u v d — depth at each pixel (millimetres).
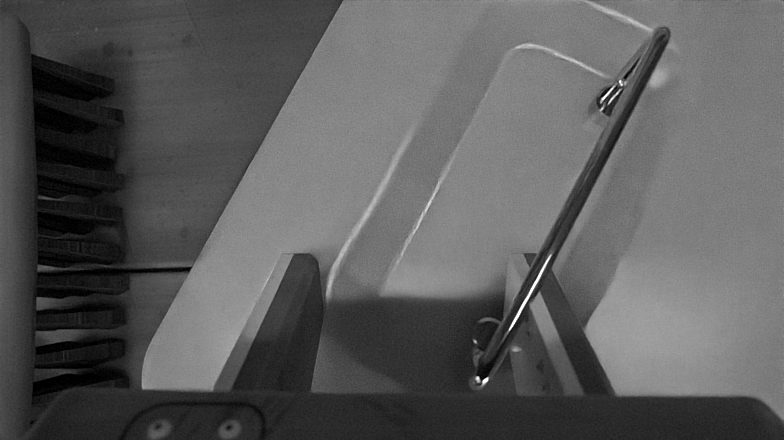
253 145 238
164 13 251
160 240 238
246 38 244
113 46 252
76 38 255
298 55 240
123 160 245
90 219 221
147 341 233
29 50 192
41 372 237
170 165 242
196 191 239
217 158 239
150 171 242
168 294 234
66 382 212
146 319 234
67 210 206
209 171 239
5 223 175
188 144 242
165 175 241
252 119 239
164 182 241
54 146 219
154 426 64
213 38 246
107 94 242
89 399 69
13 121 180
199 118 243
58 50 256
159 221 239
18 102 183
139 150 244
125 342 234
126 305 236
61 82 224
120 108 248
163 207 240
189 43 248
